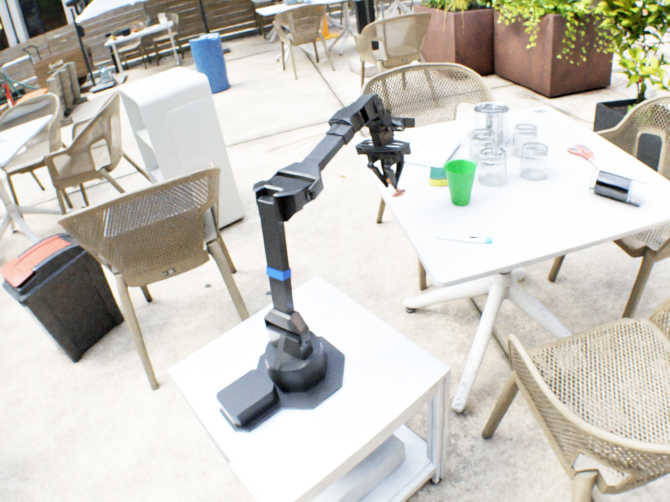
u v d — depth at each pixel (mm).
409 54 3588
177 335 1948
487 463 1321
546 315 1525
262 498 775
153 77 2356
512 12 3740
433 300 1774
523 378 983
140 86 2227
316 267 2225
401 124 1042
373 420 892
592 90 3860
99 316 1943
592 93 3794
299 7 4607
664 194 1096
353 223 2496
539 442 1347
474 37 4126
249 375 954
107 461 1444
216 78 4944
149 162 2639
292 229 2521
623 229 1000
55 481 1370
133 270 1559
